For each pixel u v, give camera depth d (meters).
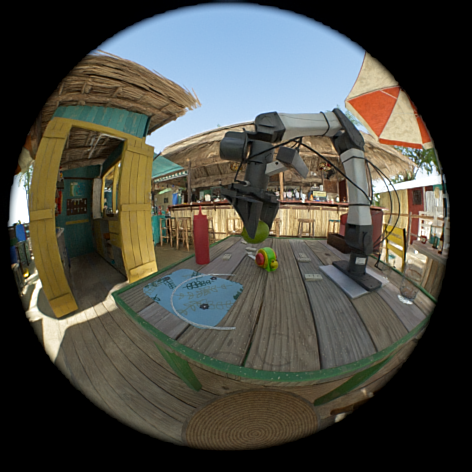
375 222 0.837
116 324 0.621
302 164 0.201
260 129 0.218
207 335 0.151
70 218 1.489
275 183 4.716
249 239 0.281
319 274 0.293
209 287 0.291
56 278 0.326
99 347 0.300
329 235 0.597
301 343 0.116
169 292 0.256
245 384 0.350
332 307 0.168
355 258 0.228
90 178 1.934
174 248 3.198
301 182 4.343
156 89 0.847
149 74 0.538
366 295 0.152
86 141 0.953
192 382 0.273
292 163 0.170
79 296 0.665
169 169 2.361
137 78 0.496
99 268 1.504
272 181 4.655
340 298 0.184
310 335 0.125
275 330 0.154
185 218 2.978
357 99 0.374
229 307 0.219
